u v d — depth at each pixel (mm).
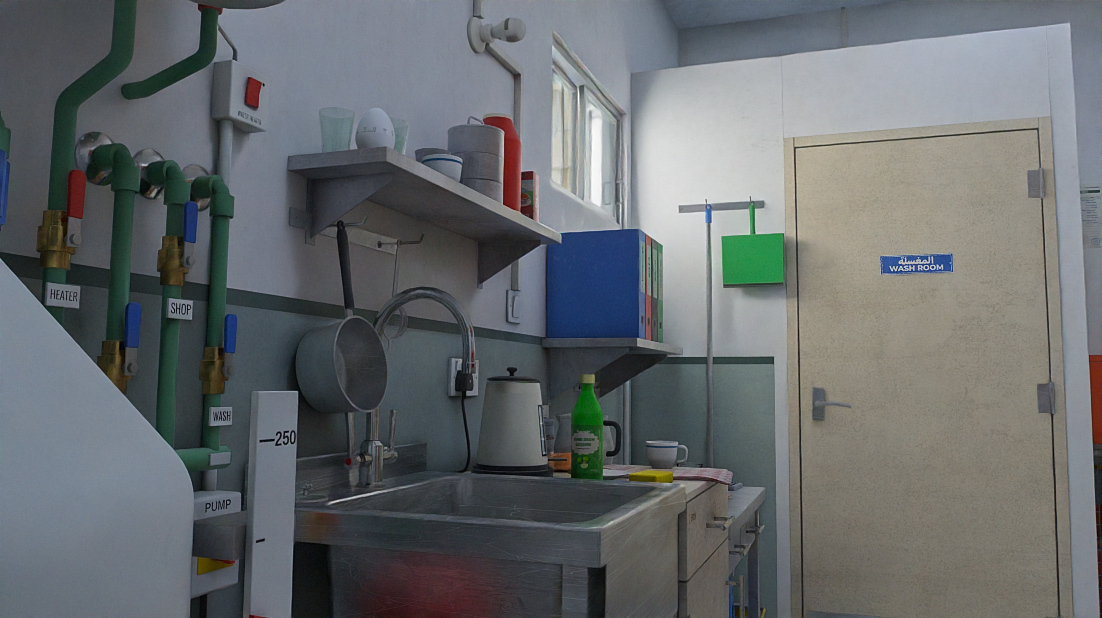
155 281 1145
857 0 4230
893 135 3222
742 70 3449
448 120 1985
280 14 1410
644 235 2541
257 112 1296
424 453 1799
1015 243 3047
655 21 4088
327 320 1515
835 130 3301
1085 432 2916
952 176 3141
